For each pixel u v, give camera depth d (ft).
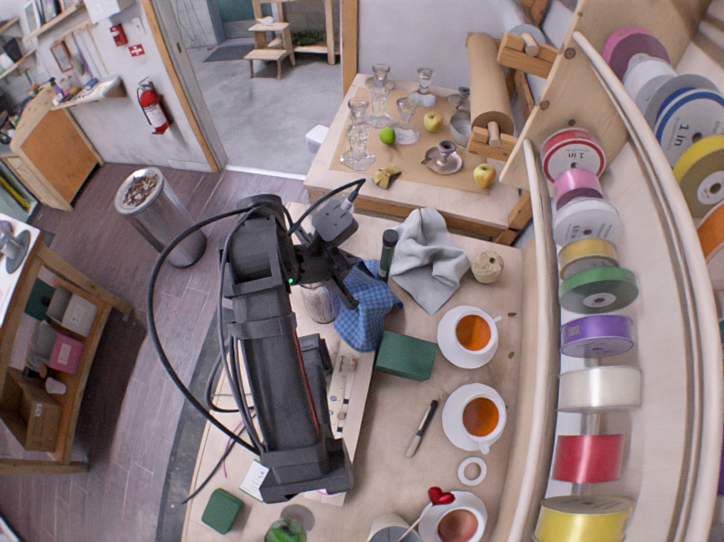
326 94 8.350
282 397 0.838
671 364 0.773
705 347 0.310
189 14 9.040
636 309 1.078
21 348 4.393
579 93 1.143
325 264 1.388
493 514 1.629
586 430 1.239
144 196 4.067
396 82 3.789
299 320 2.281
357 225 1.292
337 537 1.565
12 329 2.307
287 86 8.582
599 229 1.136
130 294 5.336
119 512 3.256
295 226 1.130
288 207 2.757
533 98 2.883
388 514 1.634
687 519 0.221
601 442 0.704
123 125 5.673
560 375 0.955
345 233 1.264
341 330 2.156
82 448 3.715
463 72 3.643
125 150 6.569
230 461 1.774
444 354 2.129
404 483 1.764
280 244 0.971
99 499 3.275
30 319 4.786
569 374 0.891
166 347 4.910
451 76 3.750
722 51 0.419
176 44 3.940
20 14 2.073
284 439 0.807
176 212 4.696
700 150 0.426
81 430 3.891
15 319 2.377
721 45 0.412
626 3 0.643
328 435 1.064
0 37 2.276
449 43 3.311
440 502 1.211
